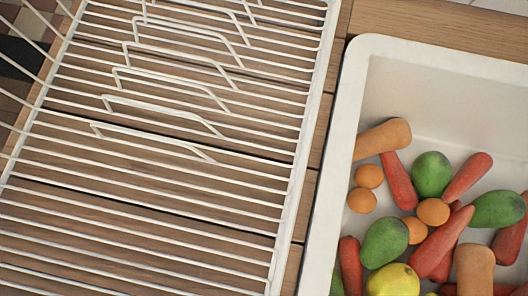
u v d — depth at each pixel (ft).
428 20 1.405
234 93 1.301
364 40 1.329
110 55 1.335
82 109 1.272
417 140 2.023
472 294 1.555
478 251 1.609
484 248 1.619
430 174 1.757
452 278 1.817
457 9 1.422
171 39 1.359
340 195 1.163
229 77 1.263
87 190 1.140
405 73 1.398
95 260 1.129
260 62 1.338
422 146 2.013
